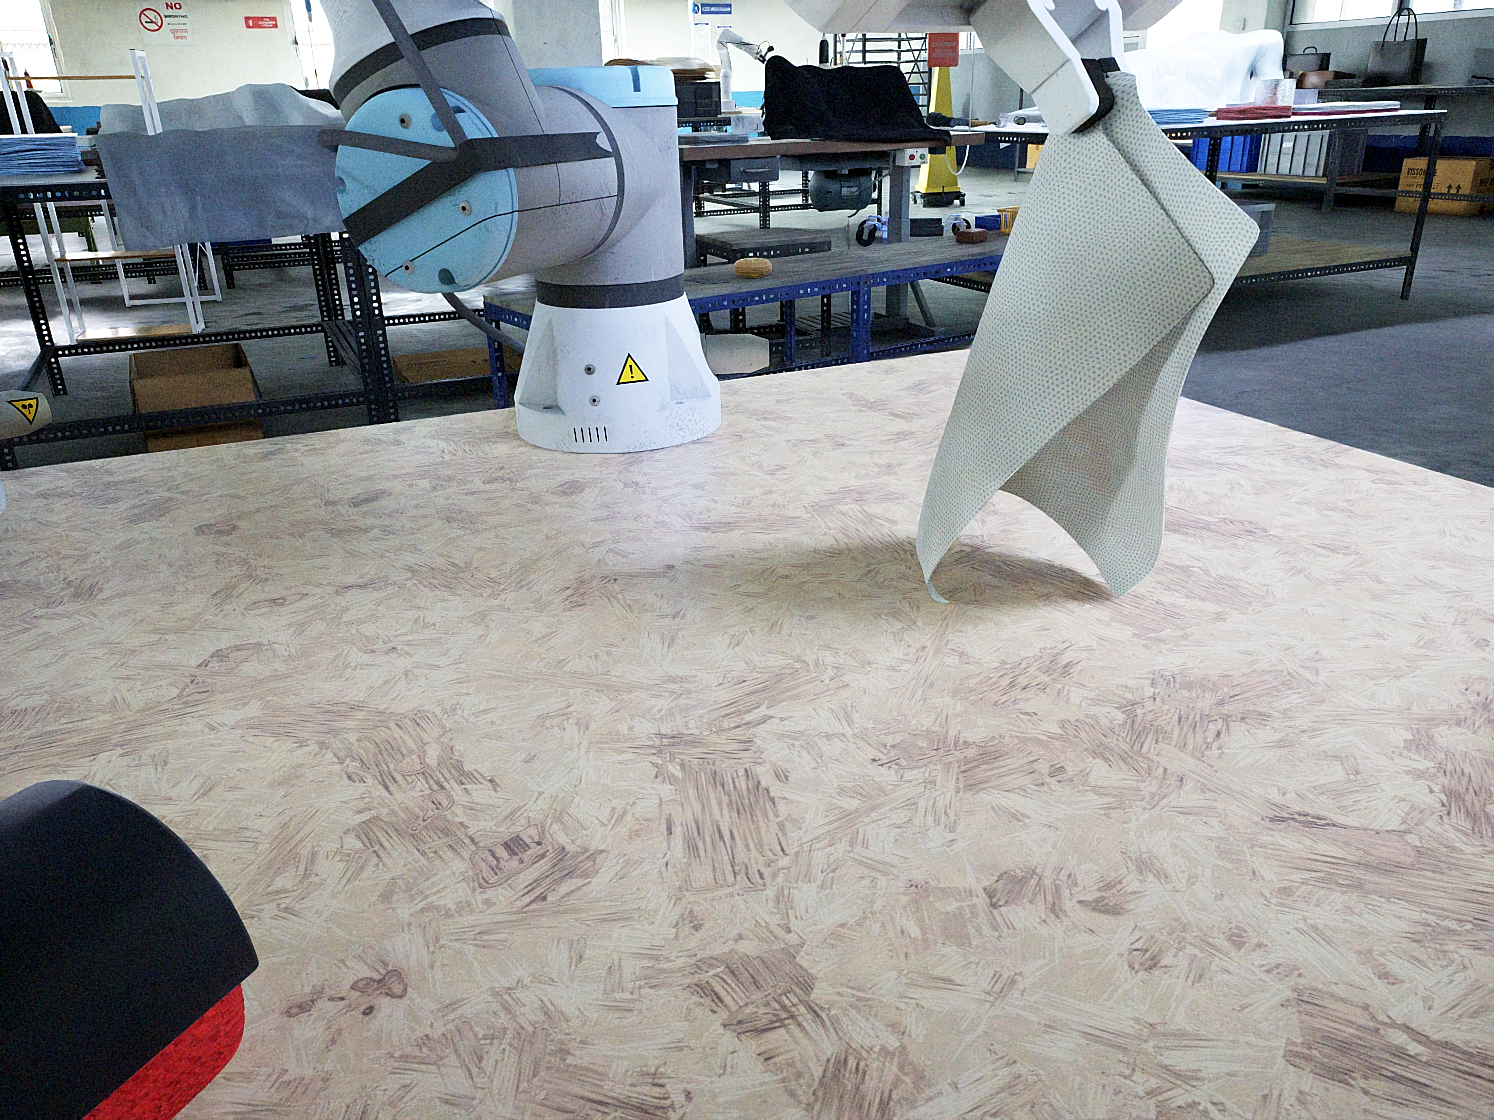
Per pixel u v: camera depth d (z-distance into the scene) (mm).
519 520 565
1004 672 406
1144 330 373
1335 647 418
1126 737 364
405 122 503
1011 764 351
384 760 363
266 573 510
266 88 6404
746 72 13405
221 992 218
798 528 545
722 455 657
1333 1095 236
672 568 503
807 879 303
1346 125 4527
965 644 427
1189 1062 244
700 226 8503
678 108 7660
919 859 310
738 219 8889
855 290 3247
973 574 488
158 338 4042
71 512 592
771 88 4026
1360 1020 254
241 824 333
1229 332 4495
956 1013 258
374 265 541
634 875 306
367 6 514
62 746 377
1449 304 4884
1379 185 8359
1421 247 6440
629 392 657
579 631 446
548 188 541
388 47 509
